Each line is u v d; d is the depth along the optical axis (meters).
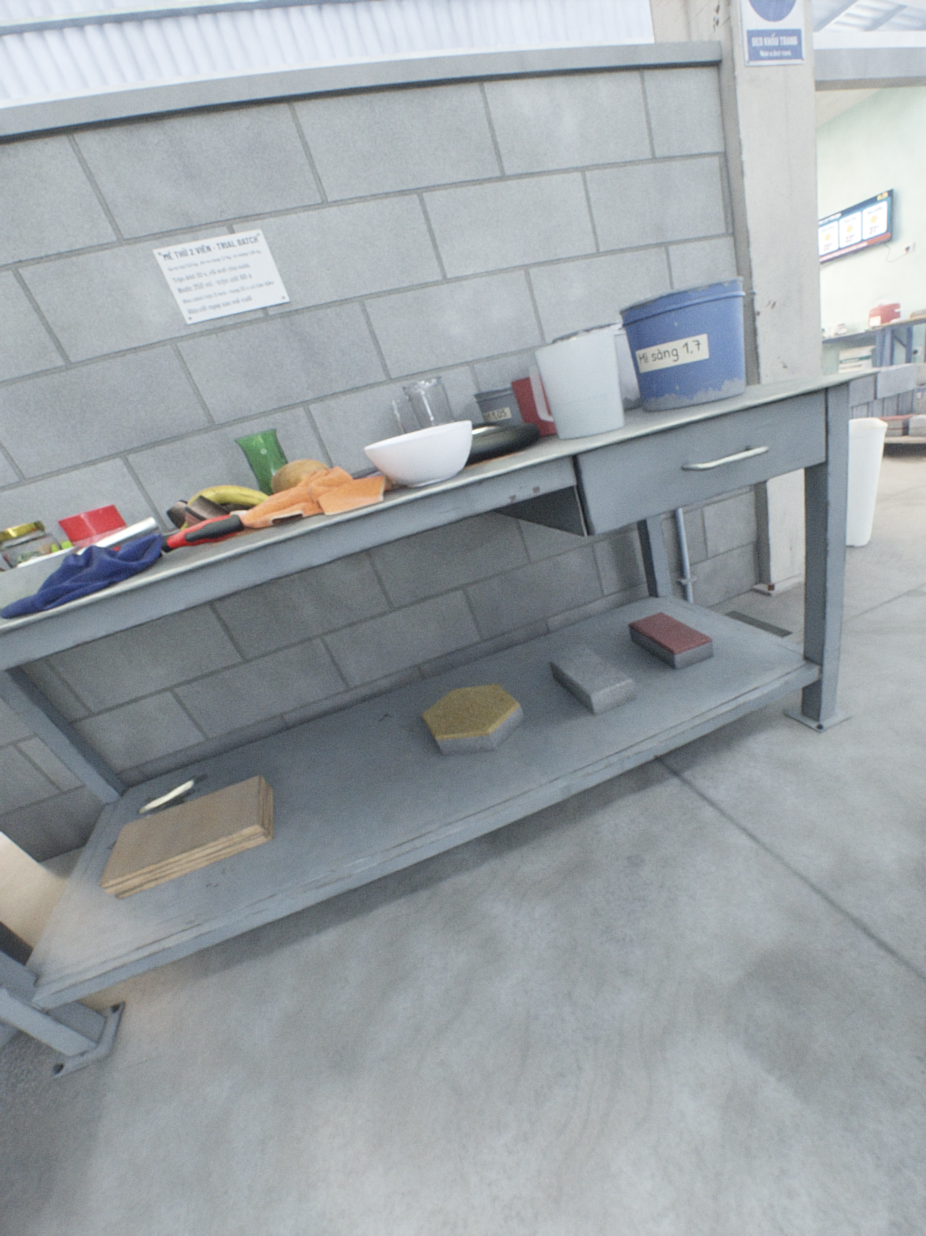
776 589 1.694
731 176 1.182
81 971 0.745
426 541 1.311
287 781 1.097
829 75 3.310
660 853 0.901
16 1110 0.716
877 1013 0.594
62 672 1.136
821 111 4.207
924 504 2.102
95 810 1.290
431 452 0.583
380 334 1.087
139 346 0.952
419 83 0.919
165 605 0.569
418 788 0.977
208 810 0.971
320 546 0.603
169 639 1.191
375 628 1.358
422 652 1.431
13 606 0.500
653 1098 0.575
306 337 1.043
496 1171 0.545
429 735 1.135
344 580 1.280
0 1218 0.592
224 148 0.871
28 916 1.111
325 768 1.110
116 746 1.245
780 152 1.159
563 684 1.173
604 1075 0.610
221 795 1.009
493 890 0.915
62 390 0.937
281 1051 0.725
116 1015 0.829
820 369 1.449
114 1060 0.761
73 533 0.694
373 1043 0.710
